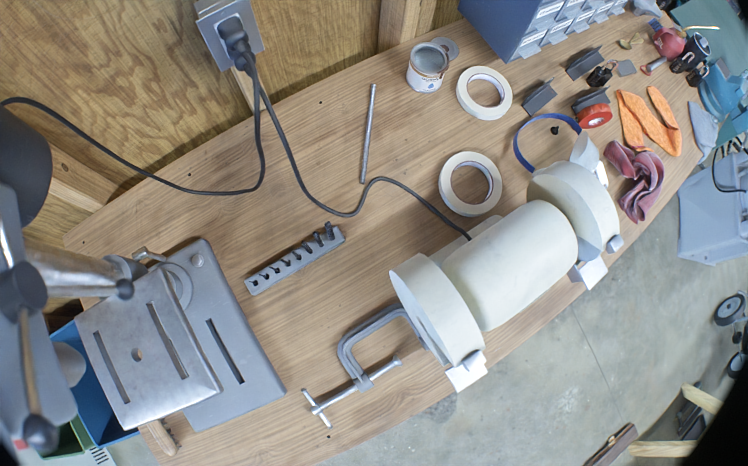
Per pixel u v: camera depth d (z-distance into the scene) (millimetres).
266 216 669
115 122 632
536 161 695
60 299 1118
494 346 599
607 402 1290
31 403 112
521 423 1298
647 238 1512
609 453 1142
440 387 581
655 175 612
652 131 702
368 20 798
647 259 1482
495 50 711
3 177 233
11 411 119
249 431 559
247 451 546
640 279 1455
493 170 670
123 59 521
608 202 444
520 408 1319
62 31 395
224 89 753
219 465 535
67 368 229
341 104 730
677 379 1277
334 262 646
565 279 628
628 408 1267
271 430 560
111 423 967
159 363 380
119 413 357
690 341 1332
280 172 692
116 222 667
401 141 707
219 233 661
